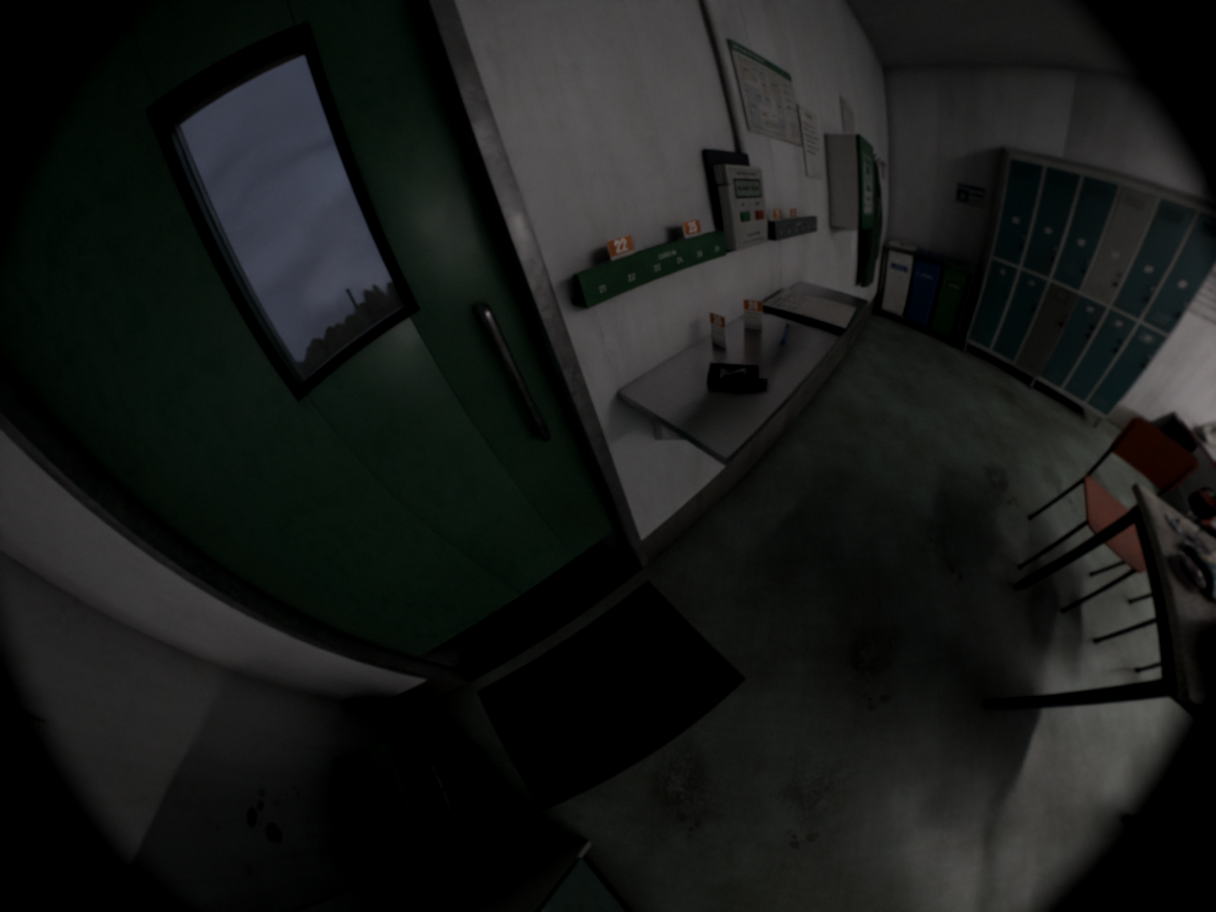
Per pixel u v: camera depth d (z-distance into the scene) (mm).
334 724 428
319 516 412
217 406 209
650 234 512
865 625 713
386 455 472
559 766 632
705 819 388
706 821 381
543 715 804
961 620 482
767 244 728
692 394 585
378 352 390
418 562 616
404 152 247
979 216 801
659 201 480
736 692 735
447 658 863
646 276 494
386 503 507
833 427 1458
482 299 460
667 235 533
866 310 1989
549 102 273
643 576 1196
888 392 1492
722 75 343
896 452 1179
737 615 958
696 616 1006
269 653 319
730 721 658
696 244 518
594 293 455
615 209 446
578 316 521
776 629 861
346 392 378
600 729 737
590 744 695
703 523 1306
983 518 674
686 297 647
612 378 637
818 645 748
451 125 259
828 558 980
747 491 1357
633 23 206
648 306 599
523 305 520
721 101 391
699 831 355
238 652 247
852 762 361
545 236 411
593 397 631
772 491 1312
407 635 691
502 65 198
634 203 457
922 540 812
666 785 525
